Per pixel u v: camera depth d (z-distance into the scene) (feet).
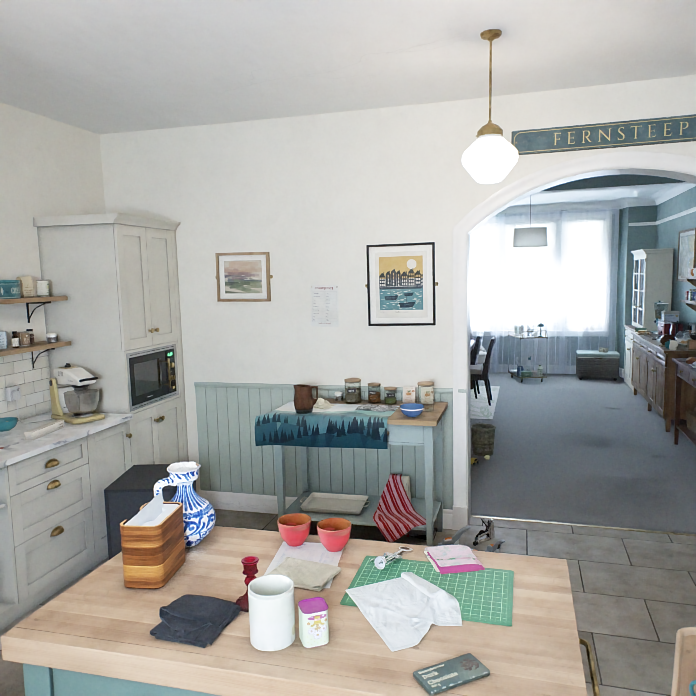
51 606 5.705
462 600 5.591
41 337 13.962
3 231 12.944
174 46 9.949
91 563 13.023
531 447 21.069
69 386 13.592
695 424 19.726
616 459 19.557
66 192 14.682
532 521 14.851
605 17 9.265
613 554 13.096
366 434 12.703
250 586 5.055
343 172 14.243
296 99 13.021
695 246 25.137
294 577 6.043
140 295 14.189
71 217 13.427
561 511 15.449
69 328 13.907
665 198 30.513
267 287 14.990
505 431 23.245
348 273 14.502
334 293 14.648
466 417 14.156
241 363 15.524
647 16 9.288
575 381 33.301
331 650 4.915
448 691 4.411
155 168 15.499
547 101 12.922
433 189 13.750
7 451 10.965
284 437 13.198
